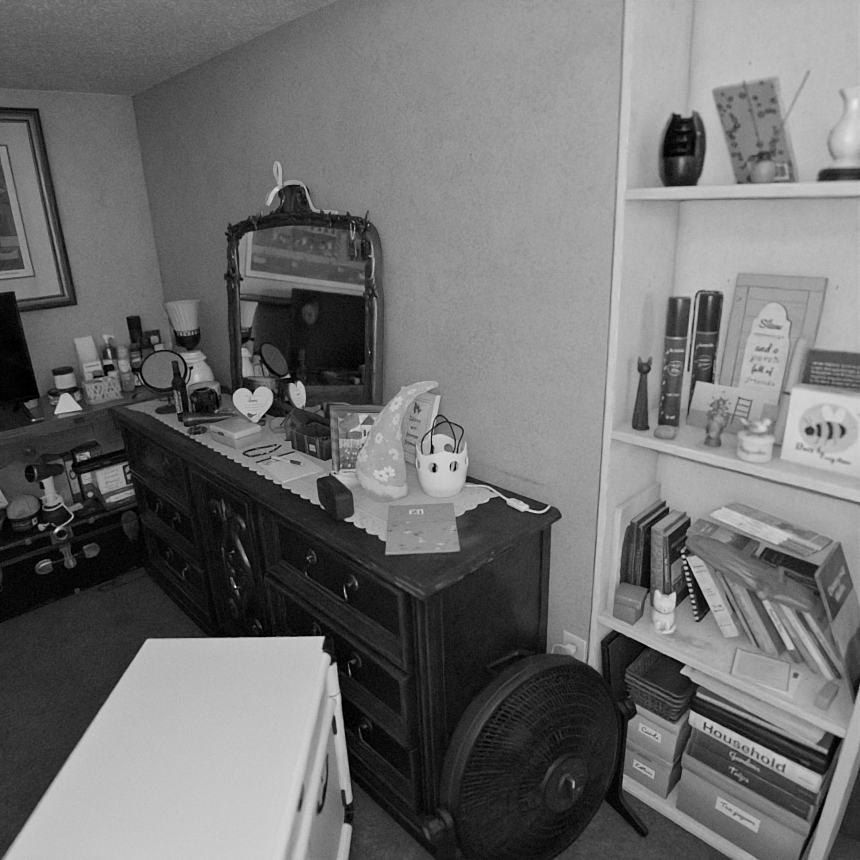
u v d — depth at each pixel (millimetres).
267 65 1899
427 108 1484
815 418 1103
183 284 2771
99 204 2684
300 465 1781
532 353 1453
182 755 1033
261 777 989
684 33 1219
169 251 2791
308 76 1771
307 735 1074
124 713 1126
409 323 1737
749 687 1266
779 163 1101
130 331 2820
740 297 1297
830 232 1166
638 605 1447
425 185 1556
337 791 1400
